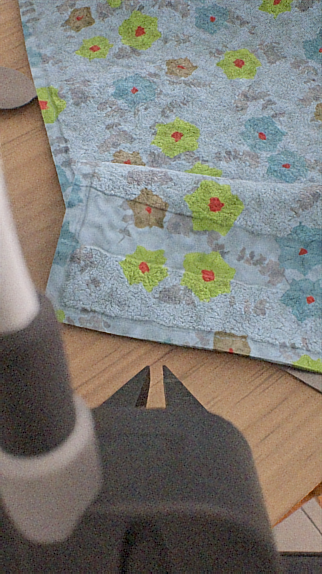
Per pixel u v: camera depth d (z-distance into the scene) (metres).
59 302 0.280
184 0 0.392
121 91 0.360
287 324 0.282
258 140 0.344
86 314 0.280
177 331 0.279
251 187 0.305
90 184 0.291
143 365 0.274
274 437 0.258
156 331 0.279
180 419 0.072
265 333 0.278
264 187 0.306
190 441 0.065
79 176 0.292
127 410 0.075
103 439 0.066
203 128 0.348
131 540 0.054
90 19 0.395
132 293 0.284
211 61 0.379
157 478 0.057
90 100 0.357
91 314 0.280
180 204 0.299
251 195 0.303
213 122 0.351
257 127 0.349
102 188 0.292
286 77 0.372
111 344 0.280
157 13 0.388
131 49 0.384
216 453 0.063
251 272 0.297
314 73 0.375
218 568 0.053
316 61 0.381
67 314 0.280
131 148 0.340
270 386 0.270
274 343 0.275
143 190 0.297
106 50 0.383
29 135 0.349
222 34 0.393
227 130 0.348
